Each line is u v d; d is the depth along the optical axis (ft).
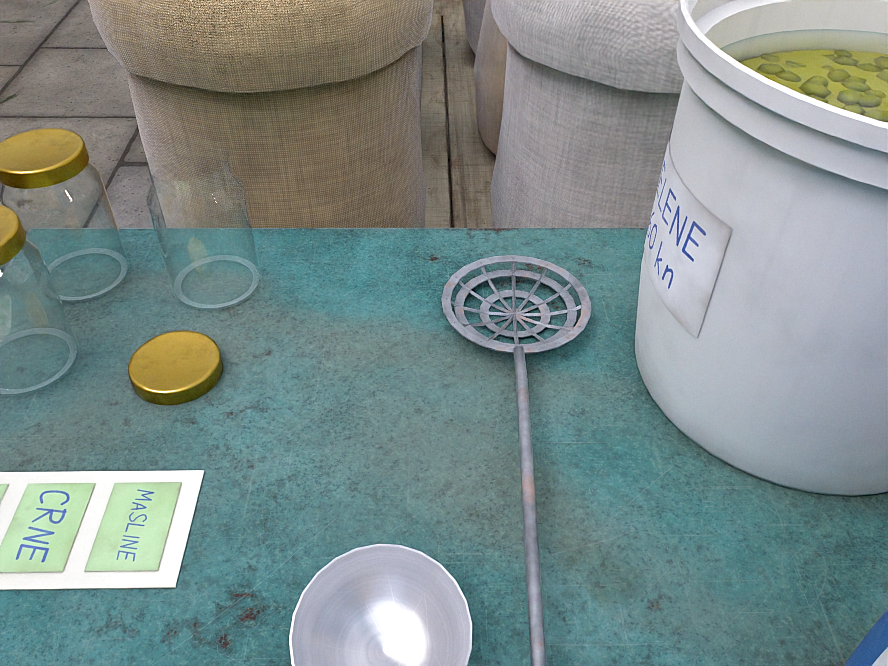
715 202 1.394
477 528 1.572
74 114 6.567
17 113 6.565
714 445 1.683
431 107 4.673
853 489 1.613
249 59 2.216
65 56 7.380
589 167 2.612
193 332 1.914
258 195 2.606
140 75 2.361
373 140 2.632
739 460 1.660
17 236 1.633
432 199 3.960
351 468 1.675
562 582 1.488
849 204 1.199
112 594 1.457
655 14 2.203
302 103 2.406
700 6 1.539
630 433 1.757
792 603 1.464
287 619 1.427
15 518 1.563
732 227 1.375
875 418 1.433
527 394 1.718
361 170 2.667
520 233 2.305
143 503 1.594
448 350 1.942
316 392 1.834
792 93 1.141
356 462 1.687
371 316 2.030
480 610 1.445
